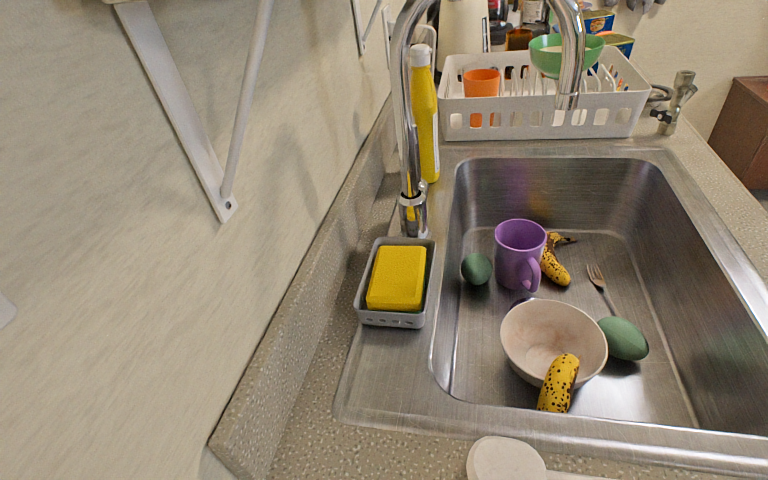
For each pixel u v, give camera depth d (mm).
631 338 581
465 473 360
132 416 250
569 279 727
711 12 1840
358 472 370
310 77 485
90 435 223
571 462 358
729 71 1980
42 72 192
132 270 246
